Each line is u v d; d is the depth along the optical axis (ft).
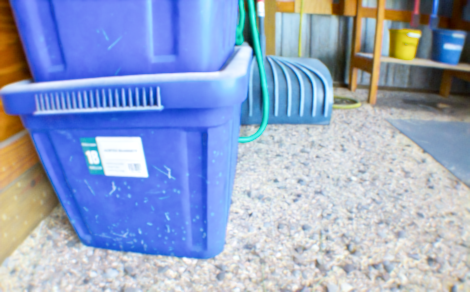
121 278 1.746
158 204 1.686
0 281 1.584
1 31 1.811
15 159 1.930
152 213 1.727
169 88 1.257
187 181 1.607
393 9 6.225
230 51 2.298
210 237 1.809
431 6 6.197
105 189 1.663
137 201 1.688
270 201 2.579
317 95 4.173
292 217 2.362
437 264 1.737
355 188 2.741
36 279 1.657
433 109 5.510
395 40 5.452
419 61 5.525
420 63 5.386
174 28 1.306
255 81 4.188
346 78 7.190
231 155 1.983
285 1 6.344
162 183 1.605
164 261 1.912
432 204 2.411
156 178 1.591
